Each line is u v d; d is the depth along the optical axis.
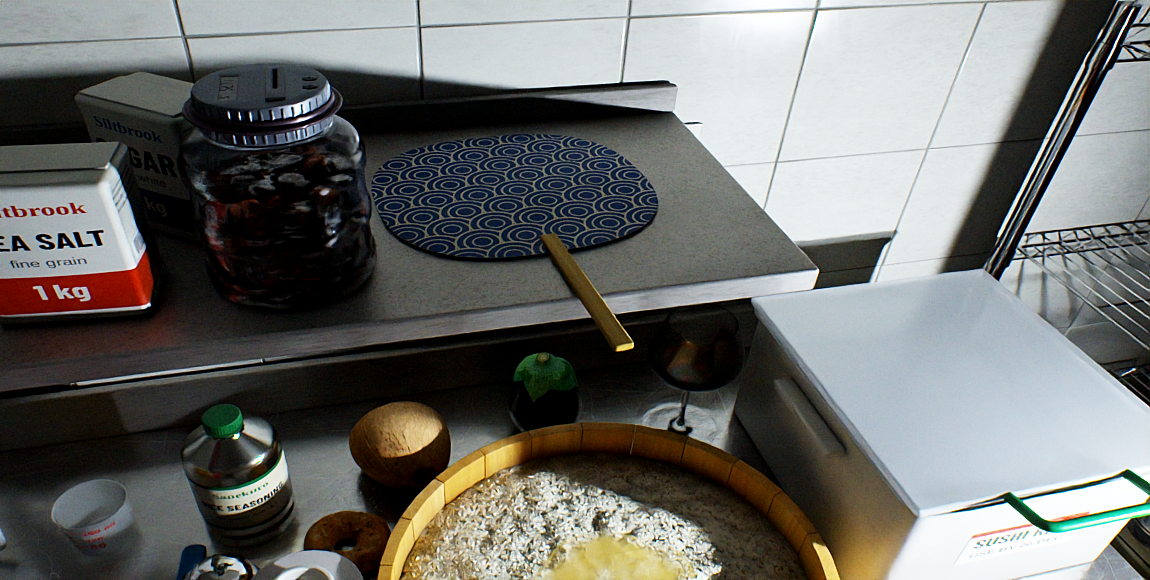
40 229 0.577
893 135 1.127
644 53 0.956
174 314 0.648
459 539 0.934
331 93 0.609
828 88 1.051
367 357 1.127
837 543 0.957
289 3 0.824
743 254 0.748
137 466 1.064
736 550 0.933
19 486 1.032
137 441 1.099
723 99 1.023
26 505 1.009
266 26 0.833
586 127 0.953
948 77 1.086
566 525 0.952
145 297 0.636
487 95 0.934
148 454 1.081
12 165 0.574
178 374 1.095
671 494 0.997
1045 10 1.054
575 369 1.241
